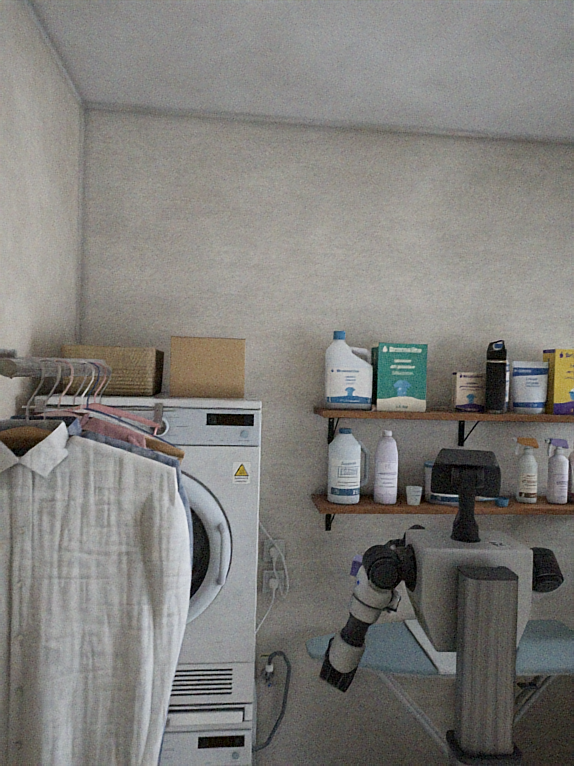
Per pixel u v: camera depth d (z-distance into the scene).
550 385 2.149
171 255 2.112
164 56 1.741
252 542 1.541
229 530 1.539
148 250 2.103
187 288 2.121
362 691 2.219
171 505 0.852
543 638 2.066
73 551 0.838
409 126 2.174
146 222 2.101
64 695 0.842
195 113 2.107
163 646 0.864
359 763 2.223
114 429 0.997
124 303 2.098
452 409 2.158
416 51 1.677
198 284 2.125
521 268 2.254
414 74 1.803
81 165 2.070
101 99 2.029
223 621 1.537
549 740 2.303
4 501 0.827
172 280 2.114
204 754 1.554
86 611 0.844
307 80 1.857
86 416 0.996
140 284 2.103
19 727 0.838
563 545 2.294
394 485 2.037
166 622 0.859
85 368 1.088
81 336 2.084
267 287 2.151
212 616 1.533
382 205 2.191
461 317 2.232
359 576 1.548
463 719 1.363
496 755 1.351
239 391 1.673
